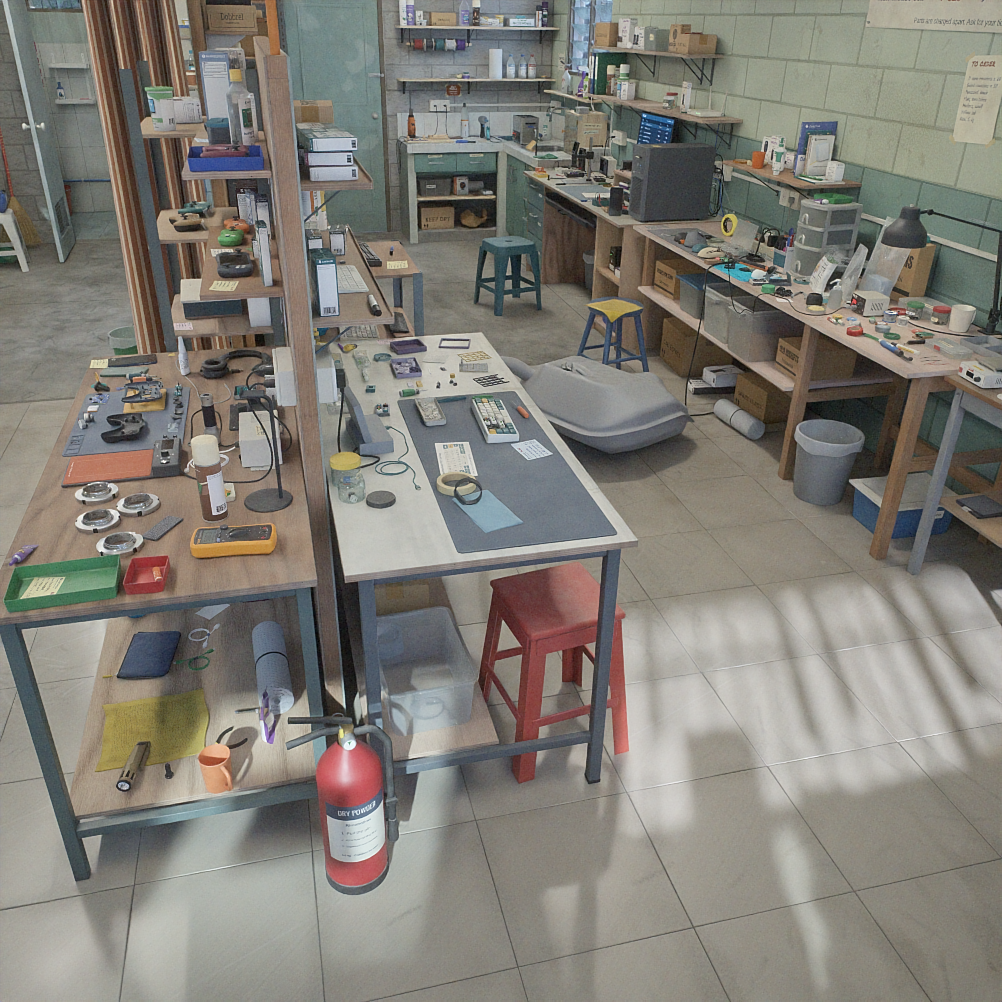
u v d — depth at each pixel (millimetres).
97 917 1991
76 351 5297
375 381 2843
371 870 2030
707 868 2126
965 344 3193
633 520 3599
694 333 4984
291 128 1805
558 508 2114
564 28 7623
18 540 1960
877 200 3976
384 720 2301
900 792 2345
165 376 2856
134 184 4294
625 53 6378
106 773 2139
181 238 2937
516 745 2245
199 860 2127
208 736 2252
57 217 7646
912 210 3104
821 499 3715
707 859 2149
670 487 3857
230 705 2354
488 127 7782
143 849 2153
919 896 2067
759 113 4831
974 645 2904
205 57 2782
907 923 2005
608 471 3987
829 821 2256
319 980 1868
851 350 3805
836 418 4437
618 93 6188
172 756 2187
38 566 1823
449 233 8004
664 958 1922
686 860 2145
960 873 2125
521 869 2116
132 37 4011
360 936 1957
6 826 2210
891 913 2026
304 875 2094
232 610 2729
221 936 1953
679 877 2102
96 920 1985
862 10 3946
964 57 3415
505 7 7737
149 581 1822
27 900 2027
